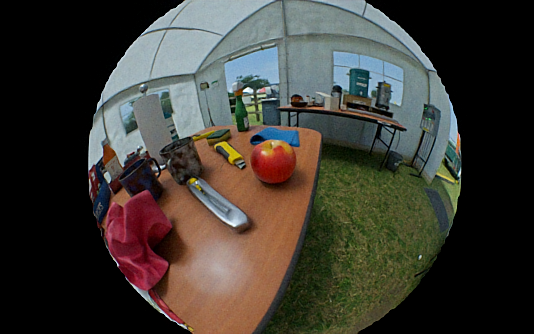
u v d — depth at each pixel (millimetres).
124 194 146
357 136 1765
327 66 1331
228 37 1465
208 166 251
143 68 733
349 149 1869
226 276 74
